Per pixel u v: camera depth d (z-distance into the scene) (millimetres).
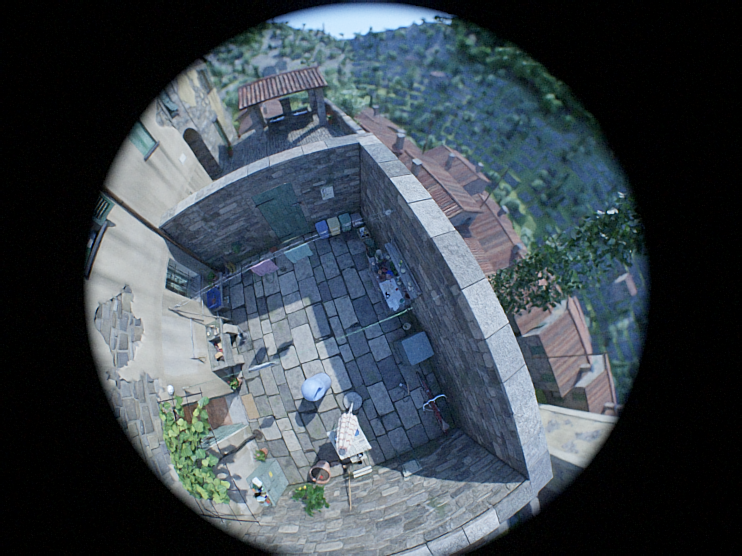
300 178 3440
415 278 3304
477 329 1952
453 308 2377
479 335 1938
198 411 1453
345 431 1970
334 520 1602
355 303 4546
